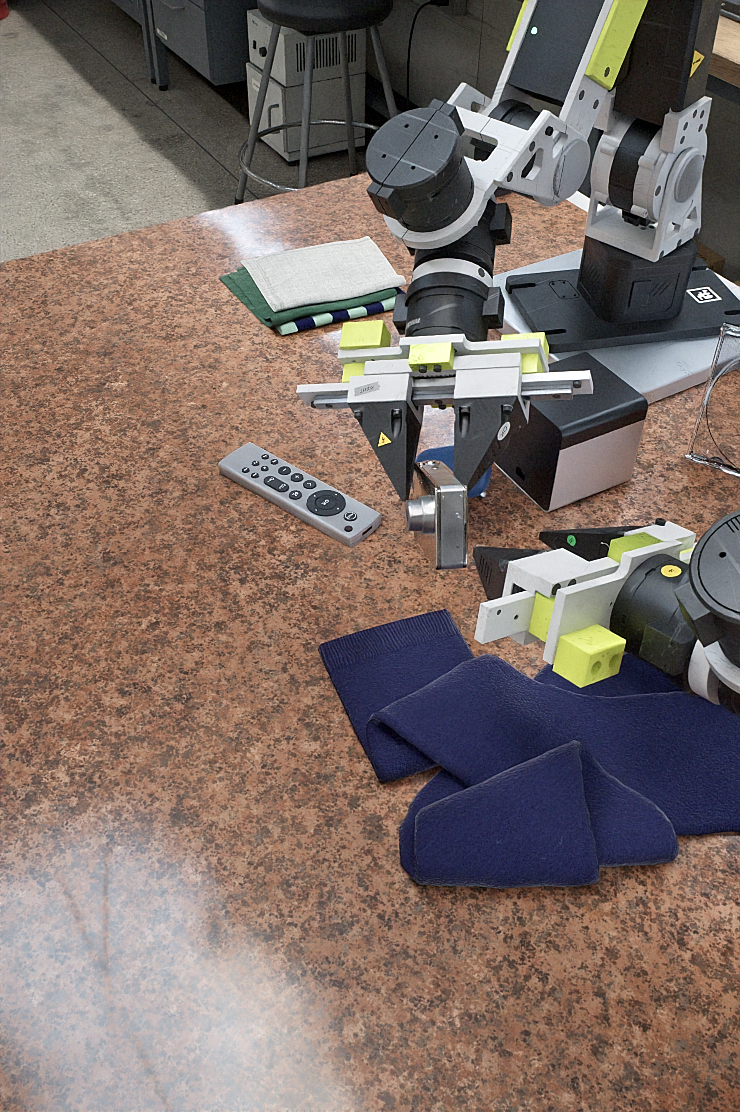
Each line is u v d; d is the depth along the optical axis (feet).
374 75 12.039
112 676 2.294
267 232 3.802
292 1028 1.754
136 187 10.625
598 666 1.733
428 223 2.257
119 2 12.745
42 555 2.566
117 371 3.144
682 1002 1.797
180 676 2.298
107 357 3.198
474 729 2.116
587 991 1.808
